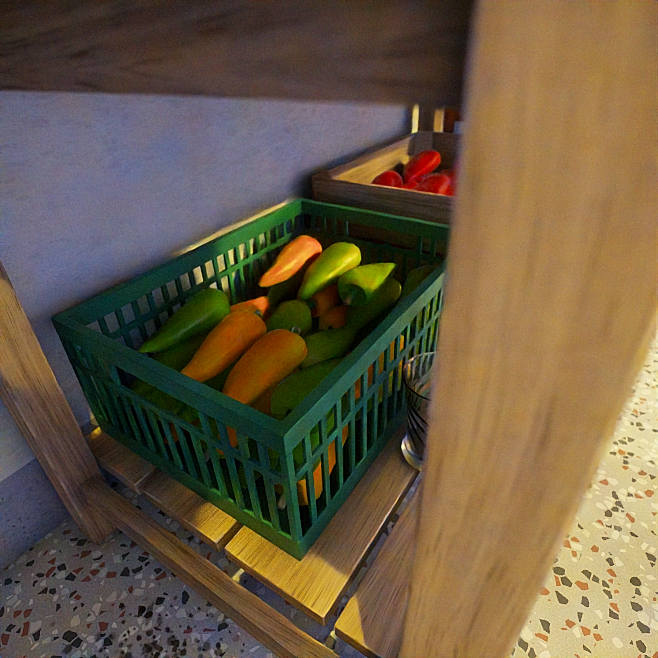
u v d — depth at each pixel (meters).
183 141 0.605
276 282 0.693
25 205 0.466
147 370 0.406
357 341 0.669
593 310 0.091
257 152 0.726
